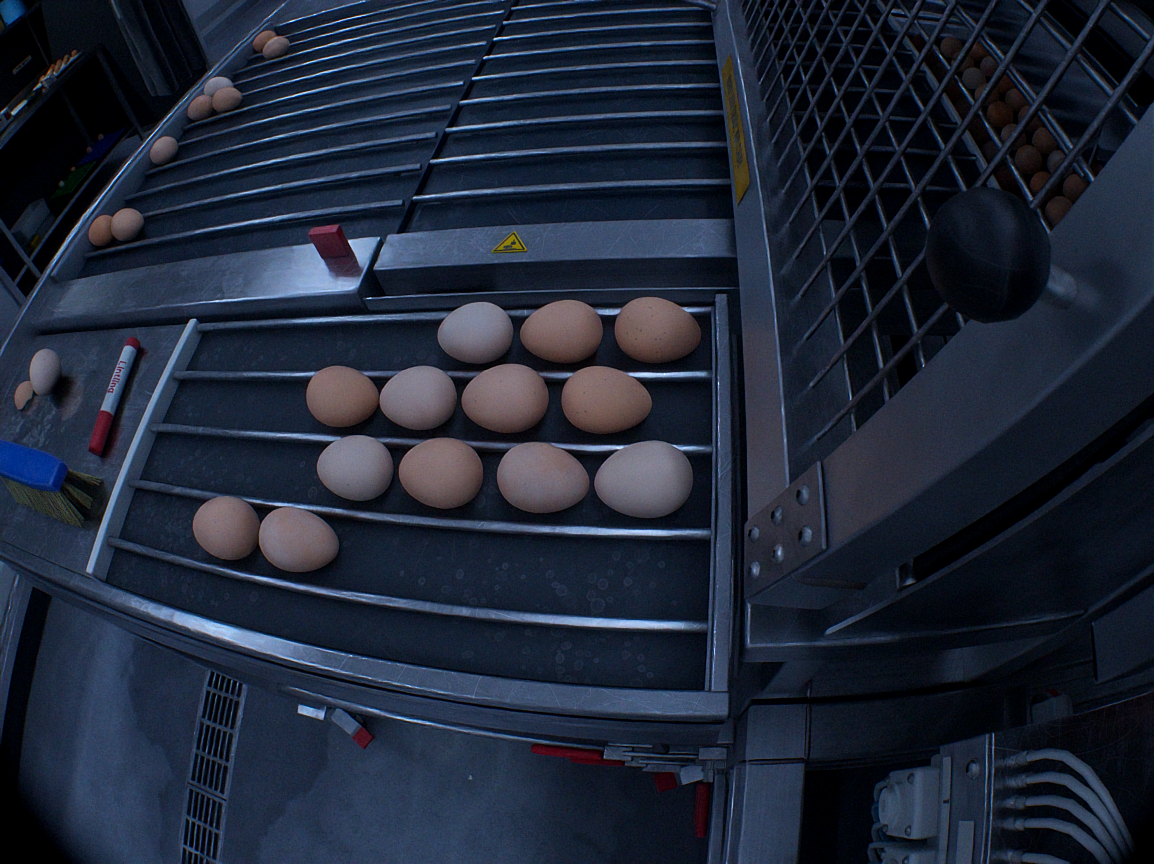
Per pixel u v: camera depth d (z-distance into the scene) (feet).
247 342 1.725
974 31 0.665
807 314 1.102
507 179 1.989
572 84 2.321
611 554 1.231
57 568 1.275
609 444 1.335
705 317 1.526
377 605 1.186
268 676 1.563
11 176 8.816
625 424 1.327
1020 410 0.474
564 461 1.237
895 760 2.837
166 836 3.508
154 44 8.088
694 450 1.302
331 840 3.621
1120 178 0.375
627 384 1.321
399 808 3.796
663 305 1.405
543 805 3.767
